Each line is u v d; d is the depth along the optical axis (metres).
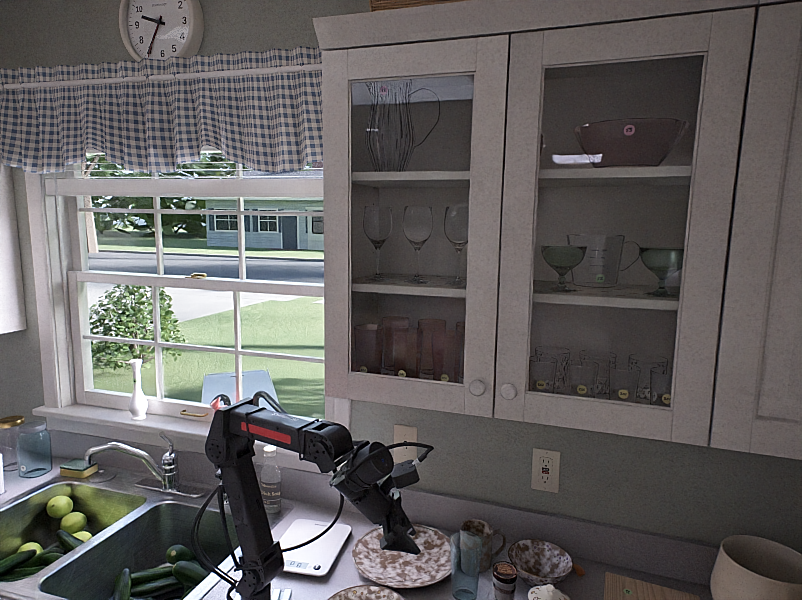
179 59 1.529
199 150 1.576
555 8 0.992
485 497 1.522
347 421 1.609
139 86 1.591
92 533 1.800
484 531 1.423
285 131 1.451
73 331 1.987
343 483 0.980
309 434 1.007
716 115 0.952
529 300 1.098
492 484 1.510
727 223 0.968
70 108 1.673
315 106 1.430
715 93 0.948
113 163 1.766
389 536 0.943
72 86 1.662
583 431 1.412
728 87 0.942
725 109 0.947
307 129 1.424
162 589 1.554
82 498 1.803
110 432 1.914
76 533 1.702
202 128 1.520
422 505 1.563
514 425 1.468
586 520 1.432
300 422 1.054
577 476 1.433
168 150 1.599
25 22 1.803
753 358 0.983
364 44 1.126
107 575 1.517
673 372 1.031
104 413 1.930
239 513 1.116
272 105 1.467
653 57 0.974
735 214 0.962
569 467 1.436
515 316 1.106
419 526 1.526
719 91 0.946
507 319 1.112
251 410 1.101
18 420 1.889
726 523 1.336
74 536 1.658
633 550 1.393
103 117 1.641
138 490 1.755
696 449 1.334
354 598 1.255
